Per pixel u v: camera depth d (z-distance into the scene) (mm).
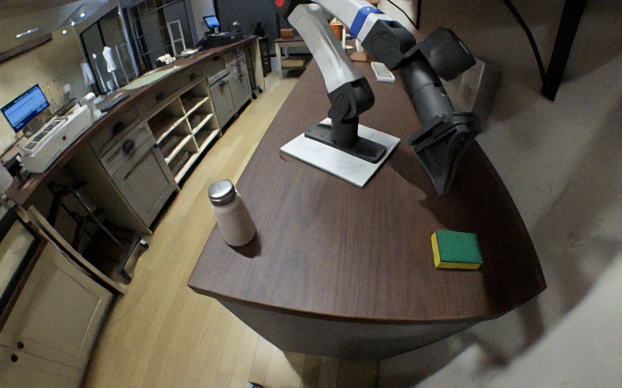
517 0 154
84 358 679
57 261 666
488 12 244
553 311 134
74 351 631
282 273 314
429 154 303
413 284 285
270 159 509
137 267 1280
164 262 1314
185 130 1848
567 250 137
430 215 369
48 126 678
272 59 4166
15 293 369
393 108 685
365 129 567
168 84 1417
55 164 638
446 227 347
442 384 331
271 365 894
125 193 1180
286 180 455
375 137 537
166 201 1681
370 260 319
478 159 354
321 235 357
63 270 698
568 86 121
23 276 432
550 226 175
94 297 894
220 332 1011
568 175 144
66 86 3660
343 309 271
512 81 240
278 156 515
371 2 1510
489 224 307
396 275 298
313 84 876
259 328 520
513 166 266
